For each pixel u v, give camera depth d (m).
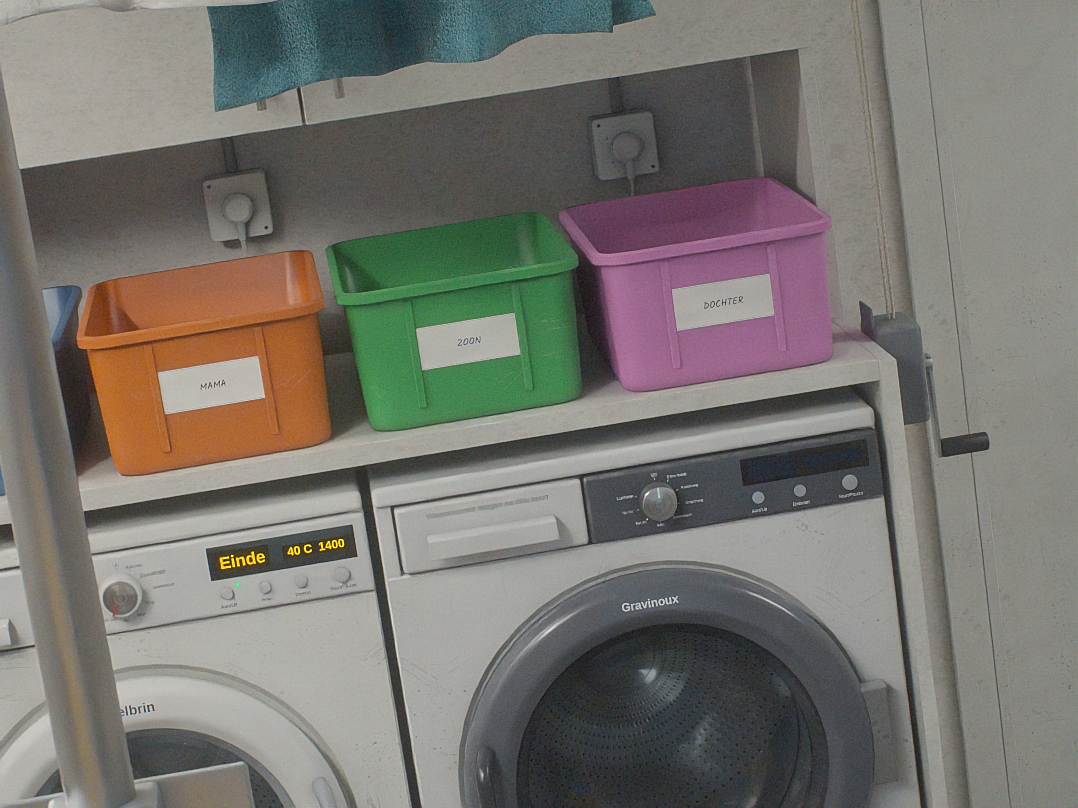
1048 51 3.876
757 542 3.214
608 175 3.692
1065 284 3.950
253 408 3.125
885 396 3.169
